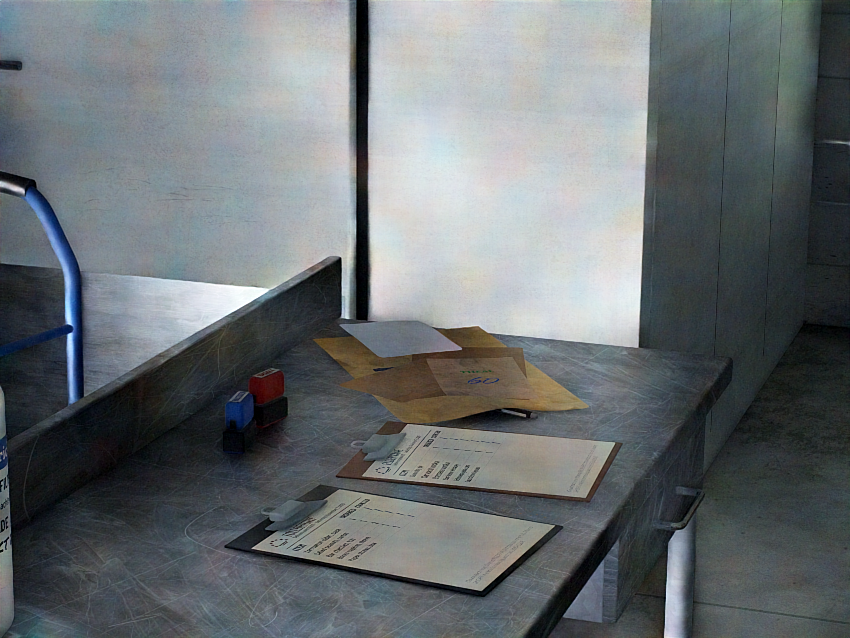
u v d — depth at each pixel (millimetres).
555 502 2441
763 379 6015
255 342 2935
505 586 2188
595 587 2510
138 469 2542
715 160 4994
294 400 2826
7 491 1991
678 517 2829
